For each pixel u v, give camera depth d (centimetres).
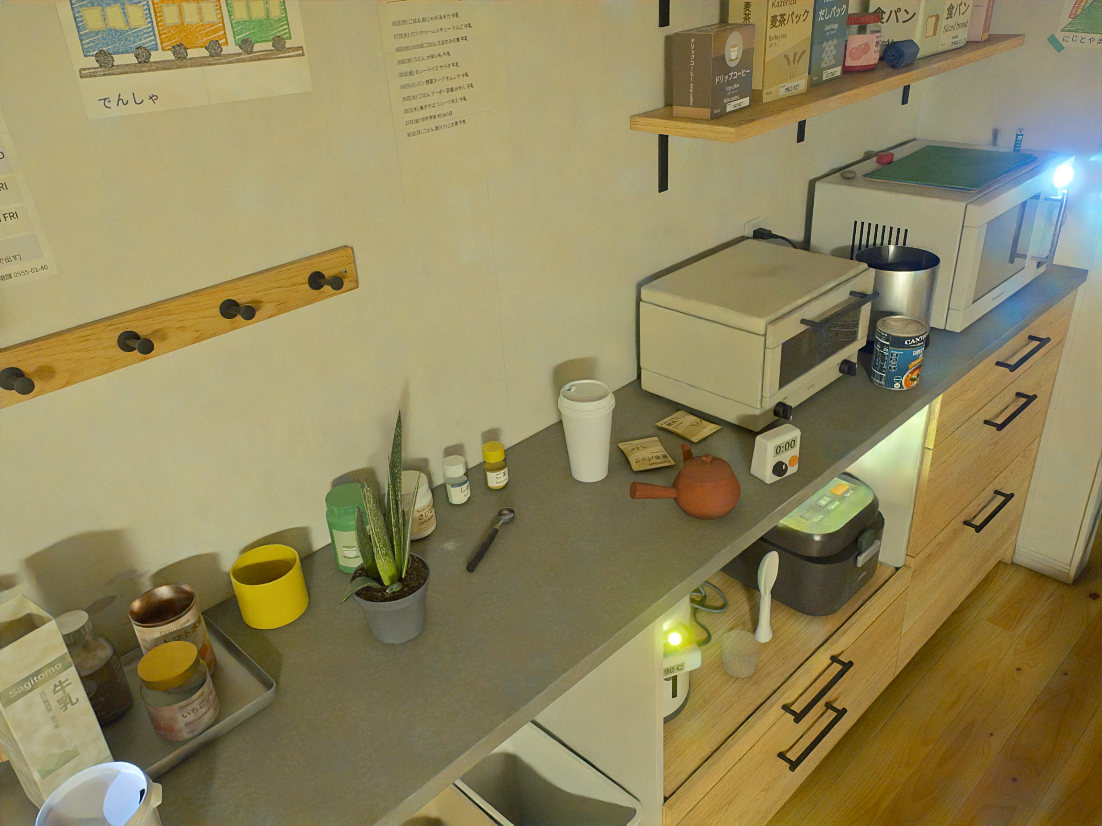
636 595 120.7
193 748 101.2
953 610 229.1
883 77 168.9
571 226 151.7
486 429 152.4
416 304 133.4
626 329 171.2
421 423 141.5
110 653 104.6
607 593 121.4
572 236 152.6
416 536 134.2
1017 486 235.2
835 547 175.0
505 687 107.5
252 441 121.0
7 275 94.2
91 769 79.8
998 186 182.3
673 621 152.1
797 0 151.5
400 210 126.2
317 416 127.1
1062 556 245.8
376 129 119.6
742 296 153.2
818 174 203.1
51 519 105.5
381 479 139.3
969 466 201.0
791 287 155.4
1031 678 218.3
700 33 140.3
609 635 114.2
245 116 106.7
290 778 98.0
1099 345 218.6
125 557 113.4
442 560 130.1
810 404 164.3
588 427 139.6
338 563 128.7
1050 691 214.5
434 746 100.4
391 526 114.2
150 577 116.7
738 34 143.9
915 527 190.5
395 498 114.0
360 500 124.3
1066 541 243.3
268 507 126.1
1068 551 244.0
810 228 208.2
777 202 194.8
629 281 167.3
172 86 99.8
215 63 102.3
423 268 132.2
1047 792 190.9
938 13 182.3
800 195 200.5
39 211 94.7
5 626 90.7
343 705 106.7
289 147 111.7
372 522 104.0
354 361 128.7
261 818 93.8
